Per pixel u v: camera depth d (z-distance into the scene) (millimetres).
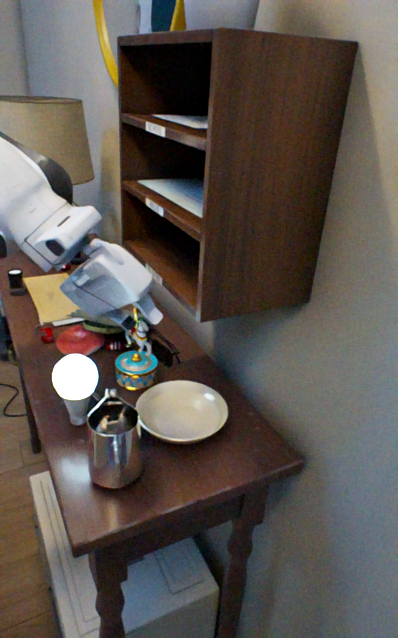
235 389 800
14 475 1613
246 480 623
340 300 563
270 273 561
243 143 467
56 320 970
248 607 958
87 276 616
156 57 656
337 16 494
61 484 600
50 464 629
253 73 439
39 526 1144
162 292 1097
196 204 607
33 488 1202
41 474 1244
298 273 582
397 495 533
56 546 1062
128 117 643
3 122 1073
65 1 1422
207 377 827
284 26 570
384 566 572
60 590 974
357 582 625
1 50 2134
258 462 653
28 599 1245
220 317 556
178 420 714
